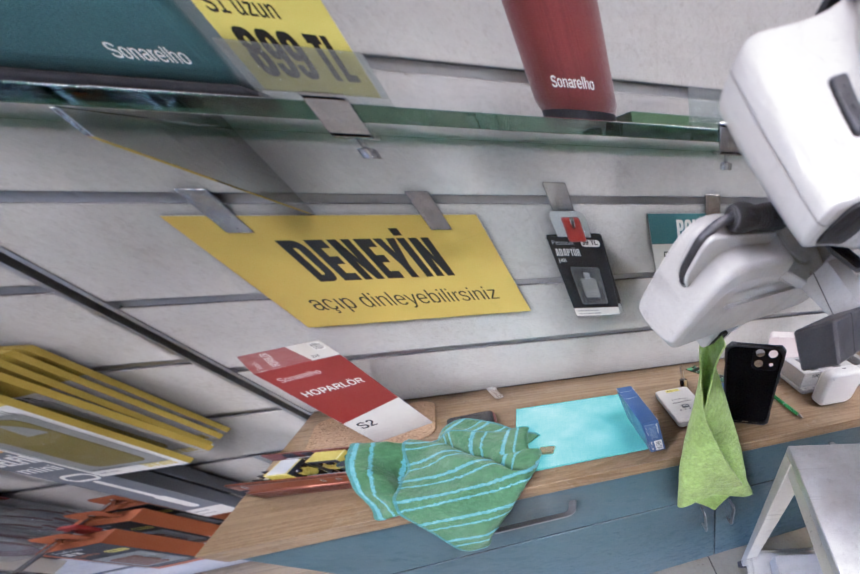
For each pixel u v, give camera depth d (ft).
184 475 1.630
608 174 1.202
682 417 1.612
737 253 0.450
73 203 0.901
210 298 1.170
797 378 1.868
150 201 0.950
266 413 1.568
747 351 1.267
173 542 1.713
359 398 1.321
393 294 1.304
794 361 1.894
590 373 1.973
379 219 1.107
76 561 1.983
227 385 1.411
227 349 1.299
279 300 1.209
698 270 0.454
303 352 1.198
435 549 1.527
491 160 1.079
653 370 2.080
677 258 0.461
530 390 1.860
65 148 0.828
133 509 1.683
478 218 1.186
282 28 0.535
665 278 0.494
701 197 1.362
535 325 1.609
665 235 1.430
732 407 1.594
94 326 1.124
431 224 1.157
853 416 1.737
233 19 0.516
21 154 0.816
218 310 1.189
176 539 1.728
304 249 1.113
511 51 0.910
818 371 1.812
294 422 1.652
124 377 1.273
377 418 1.411
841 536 1.068
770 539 4.163
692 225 0.429
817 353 0.553
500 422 1.623
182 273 1.081
